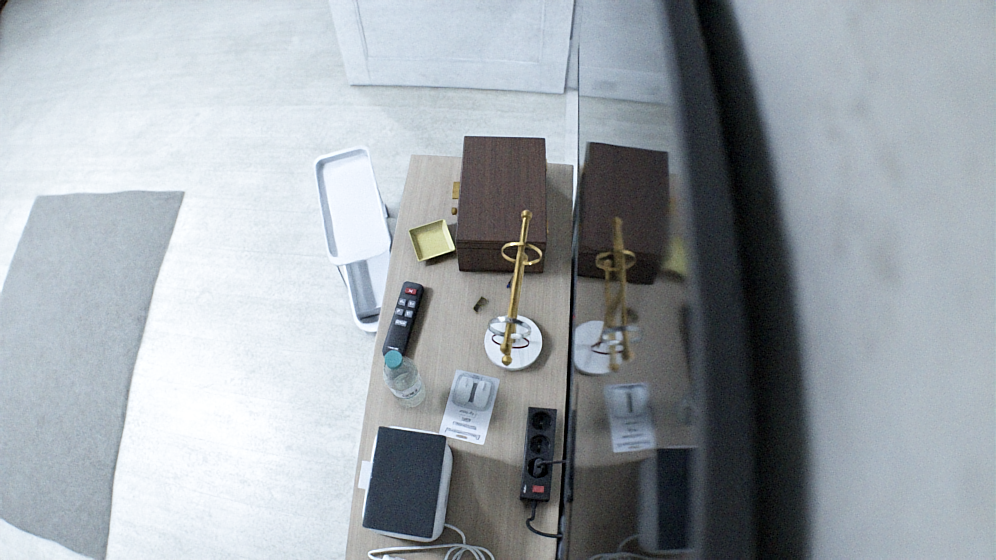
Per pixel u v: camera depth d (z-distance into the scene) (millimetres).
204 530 1747
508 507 1091
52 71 2892
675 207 304
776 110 309
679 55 327
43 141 2603
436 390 1202
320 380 2026
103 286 2170
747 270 349
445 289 1309
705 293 256
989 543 108
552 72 2526
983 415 125
